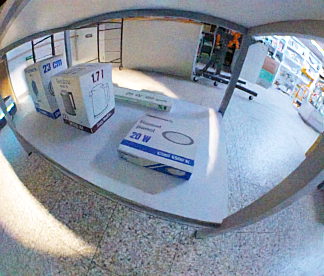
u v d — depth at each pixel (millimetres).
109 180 344
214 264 353
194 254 390
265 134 1068
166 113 616
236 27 379
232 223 242
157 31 1415
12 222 232
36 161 548
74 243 335
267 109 1596
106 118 519
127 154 374
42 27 252
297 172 115
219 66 1661
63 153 375
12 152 518
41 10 94
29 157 548
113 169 371
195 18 407
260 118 1299
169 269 339
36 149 376
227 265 343
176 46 1525
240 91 1887
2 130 619
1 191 295
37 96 422
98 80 385
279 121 1396
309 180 88
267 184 658
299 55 2009
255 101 1706
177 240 432
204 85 1710
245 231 456
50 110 454
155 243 415
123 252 367
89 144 424
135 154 367
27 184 429
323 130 1642
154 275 314
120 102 646
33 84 371
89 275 254
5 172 394
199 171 407
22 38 211
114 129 495
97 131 475
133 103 650
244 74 2682
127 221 464
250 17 223
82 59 1958
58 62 382
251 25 298
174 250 400
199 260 370
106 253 348
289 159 858
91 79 350
